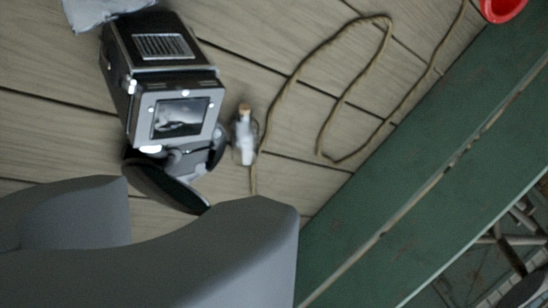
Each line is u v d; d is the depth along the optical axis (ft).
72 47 1.495
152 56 1.305
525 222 5.013
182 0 1.579
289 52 2.008
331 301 2.975
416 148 2.759
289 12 1.847
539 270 2.688
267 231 0.427
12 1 1.266
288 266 0.468
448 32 2.430
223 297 0.338
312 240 3.157
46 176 1.829
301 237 3.222
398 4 2.107
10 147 1.636
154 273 0.332
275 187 2.713
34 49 1.423
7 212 0.402
